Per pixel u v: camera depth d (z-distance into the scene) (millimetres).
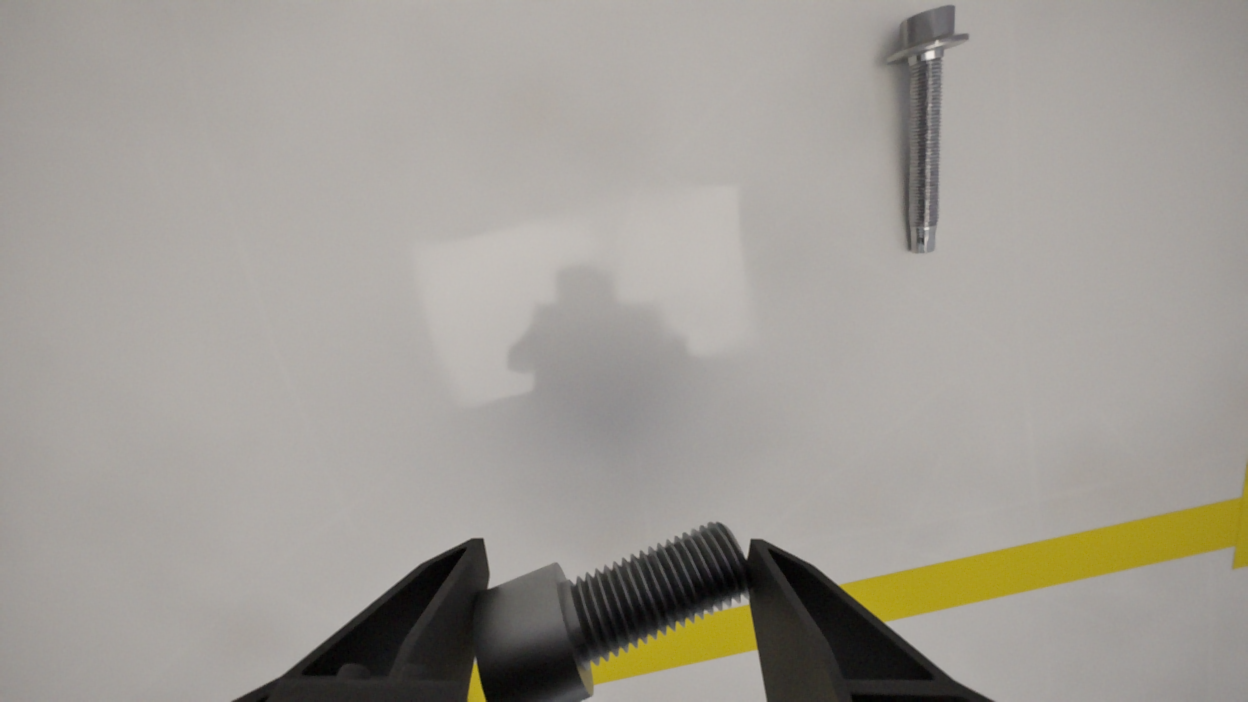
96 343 204
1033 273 215
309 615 241
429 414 218
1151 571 258
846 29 188
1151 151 204
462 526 233
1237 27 194
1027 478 240
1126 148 203
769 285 211
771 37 187
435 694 54
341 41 181
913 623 259
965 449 235
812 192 202
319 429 218
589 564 241
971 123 198
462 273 204
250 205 194
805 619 84
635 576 110
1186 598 263
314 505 227
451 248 201
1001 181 204
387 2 179
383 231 198
